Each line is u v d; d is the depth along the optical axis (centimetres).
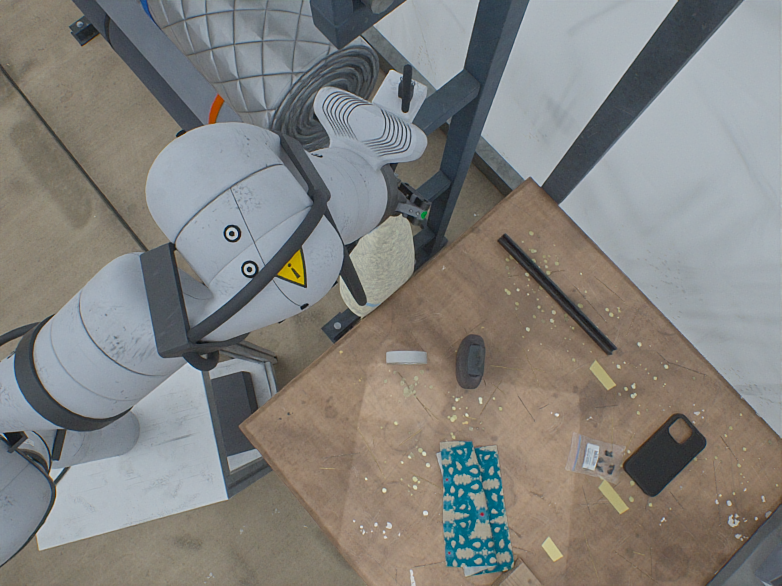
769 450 97.0
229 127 25.7
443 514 93.6
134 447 100.7
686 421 96.6
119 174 200.7
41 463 49.3
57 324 28.6
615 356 100.0
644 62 64.8
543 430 97.2
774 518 94.7
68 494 98.8
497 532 93.5
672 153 126.1
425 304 101.4
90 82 208.0
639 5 105.3
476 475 94.5
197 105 120.5
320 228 26.2
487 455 96.0
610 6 111.1
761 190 112.4
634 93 69.6
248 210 24.5
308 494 94.5
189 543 176.2
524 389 98.6
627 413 98.0
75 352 27.7
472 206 200.1
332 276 26.9
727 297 145.8
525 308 101.5
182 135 25.3
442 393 98.2
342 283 94.9
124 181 200.2
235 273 24.7
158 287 26.0
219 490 99.4
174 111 164.7
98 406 29.5
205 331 25.0
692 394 98.8
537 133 166.6
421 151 40.1
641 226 155.8
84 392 28.6
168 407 102.2
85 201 198.5
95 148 202.6
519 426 97.3
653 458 95.3
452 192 133.1
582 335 100.6
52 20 213.2
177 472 99.9
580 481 95.6
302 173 28.7
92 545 175.5
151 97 207.0
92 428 31.1
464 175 127.5
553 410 97.9
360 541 93.1
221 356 188.2
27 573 173.5
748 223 121.6
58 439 75.3
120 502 98.7
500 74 87.2
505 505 94.6
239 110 80.5
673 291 165.3
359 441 96.4
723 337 160.2
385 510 94.2
